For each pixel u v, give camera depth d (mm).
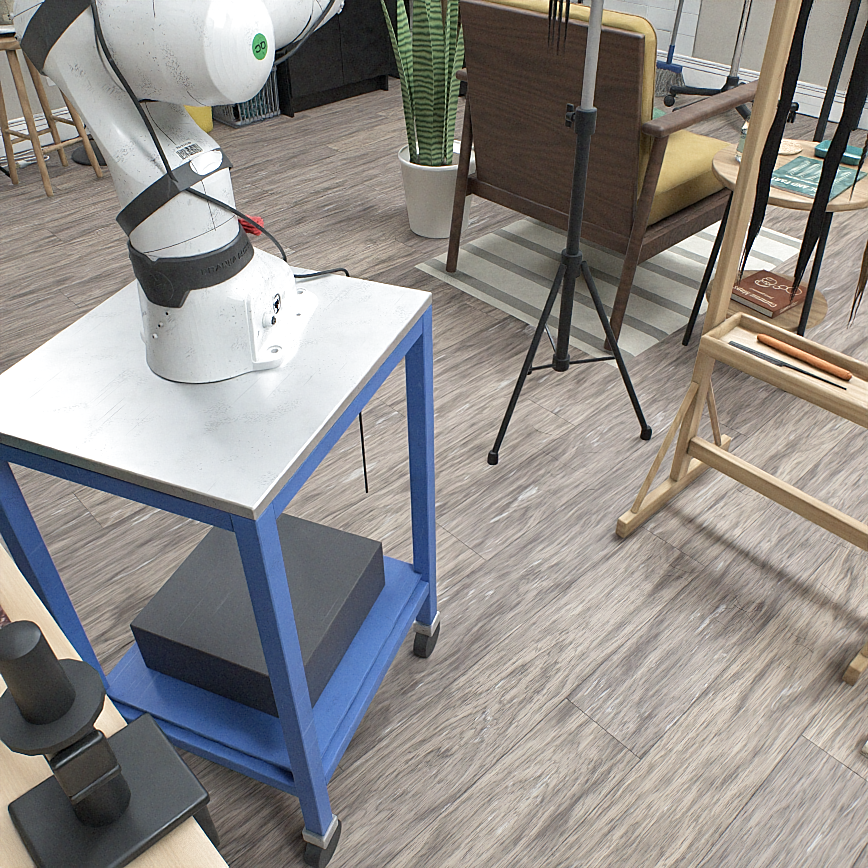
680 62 4092
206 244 804
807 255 1265
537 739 1332
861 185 1789
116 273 2620
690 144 2269
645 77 1818
